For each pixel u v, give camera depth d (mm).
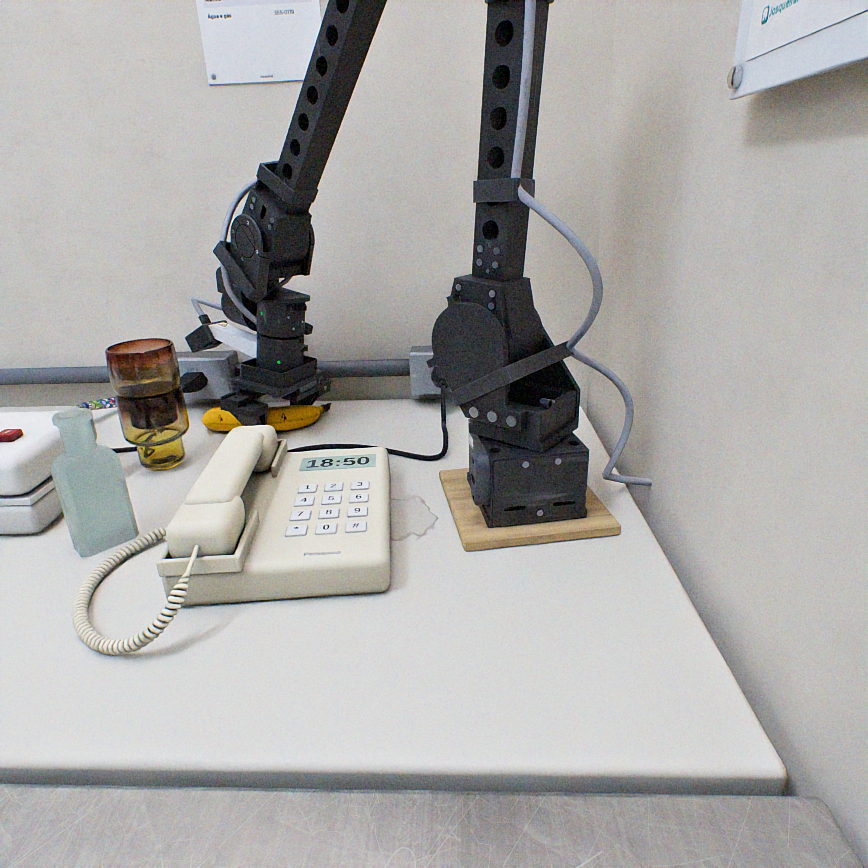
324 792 308
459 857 276
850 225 286
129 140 768
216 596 444
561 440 560
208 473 490
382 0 509
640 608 431
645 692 360
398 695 365
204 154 770
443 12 700
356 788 327
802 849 274
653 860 272
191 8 709
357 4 496
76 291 846
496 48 432
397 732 340
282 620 433
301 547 457
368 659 394
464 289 499
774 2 314
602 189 766
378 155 762
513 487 504
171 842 287
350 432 761
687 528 499
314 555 447
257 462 570
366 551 449
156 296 844
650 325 585
